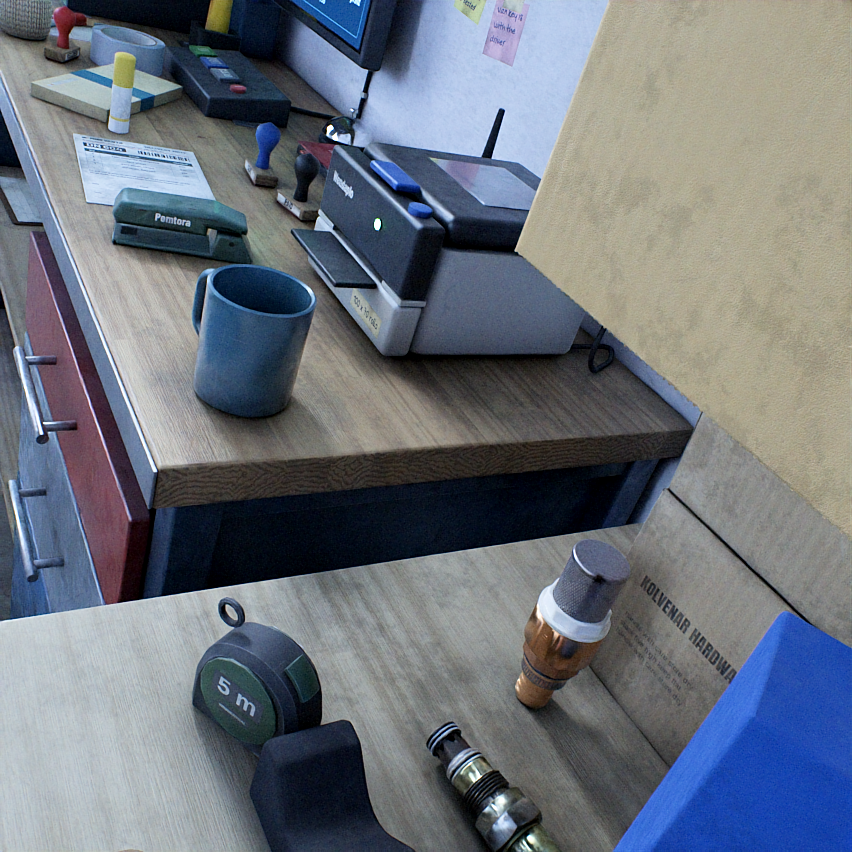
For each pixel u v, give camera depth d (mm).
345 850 420
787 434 261
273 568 778
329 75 1584
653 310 304
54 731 466
